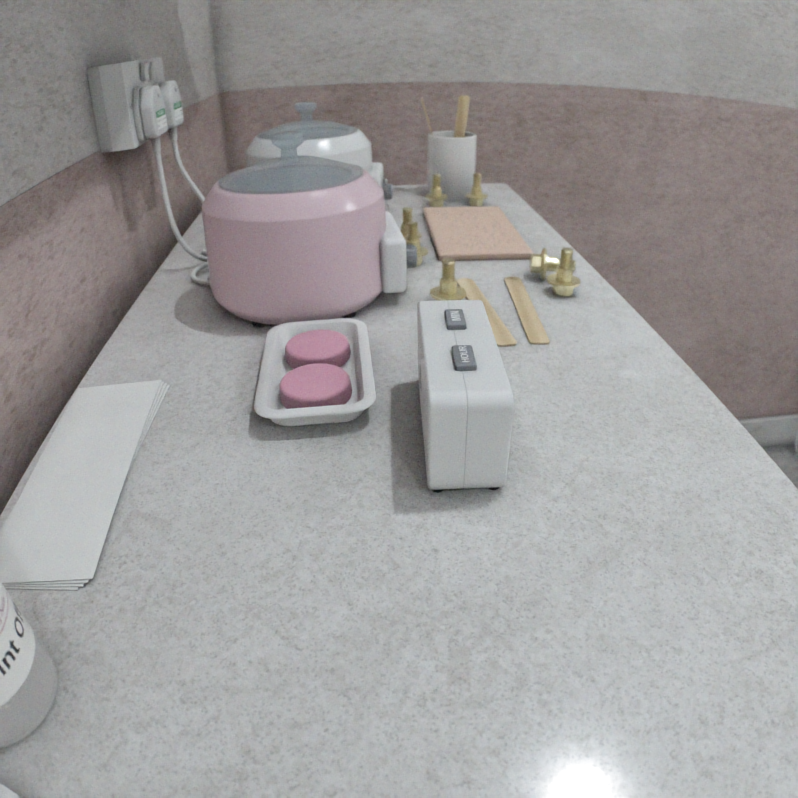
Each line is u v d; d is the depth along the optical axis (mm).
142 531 312
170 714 224
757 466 359
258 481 349
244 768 207
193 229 777
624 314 545
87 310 504
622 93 1166
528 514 327
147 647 250
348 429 393
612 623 265
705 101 1189
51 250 435
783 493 337
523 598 279
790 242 1417
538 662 249
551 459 367
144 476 350
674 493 340
